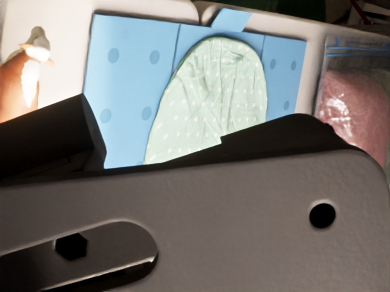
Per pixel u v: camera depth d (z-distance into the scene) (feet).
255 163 0.178
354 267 0.189
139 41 2.124
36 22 1.750
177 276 0.185
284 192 0.180
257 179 0.179
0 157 0.305
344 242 0.186
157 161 2.380
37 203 0.177
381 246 0.187
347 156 0.179
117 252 0.234
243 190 0.179
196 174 0.177
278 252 0.185
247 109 2.825
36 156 0.304
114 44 2.026
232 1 4.965
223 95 2.631
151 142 2.326
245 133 0.248
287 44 2.998
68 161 0.301
